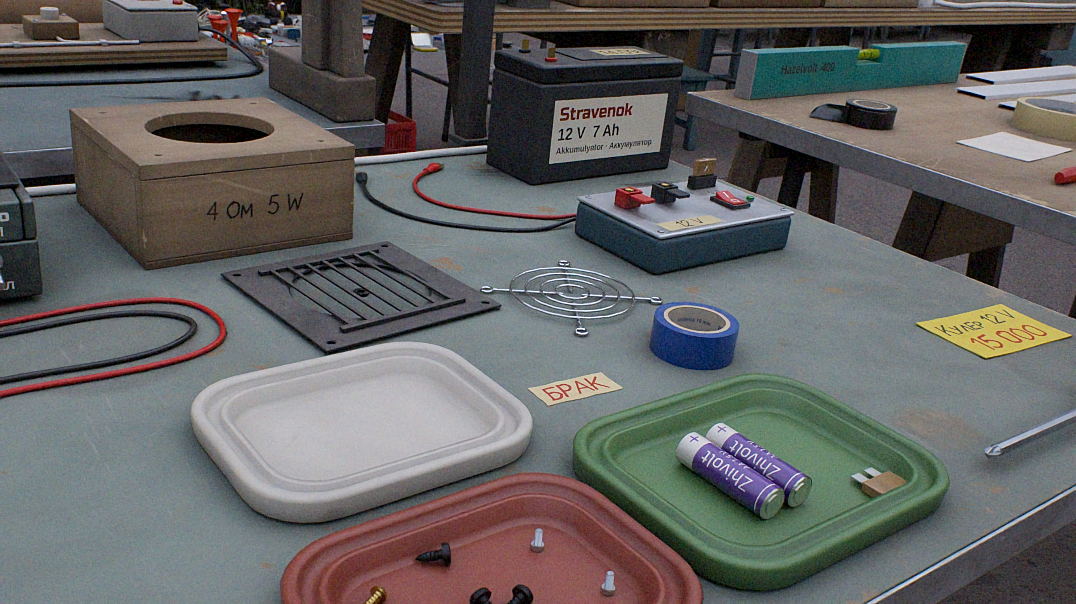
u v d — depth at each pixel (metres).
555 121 0.787
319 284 0.582
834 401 0.483
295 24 5.647
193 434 0.426
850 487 0.434
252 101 0.706
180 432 0.427
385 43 1.447
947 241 1.769
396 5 0.980
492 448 0.416
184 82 1.004
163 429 0.428
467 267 0.628
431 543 0.366
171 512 0.377
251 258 0.608
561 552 0.374
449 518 0.372
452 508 0.380
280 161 0.602
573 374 0.510
